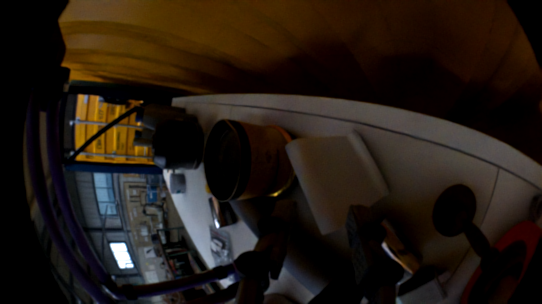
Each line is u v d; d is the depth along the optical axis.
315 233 0.223
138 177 4.904
